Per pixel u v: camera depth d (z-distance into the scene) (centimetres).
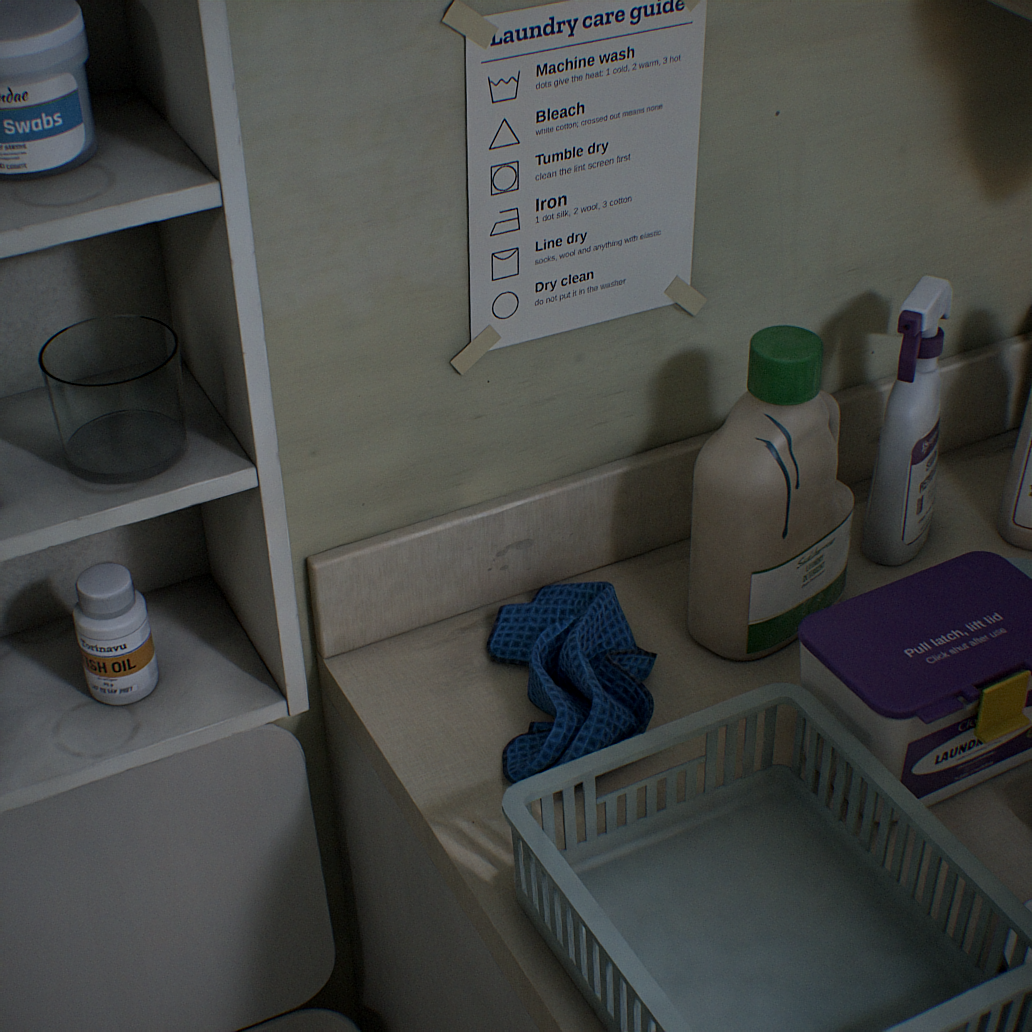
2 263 121.3
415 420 144.5
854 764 124.4
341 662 150.9
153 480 117.0
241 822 153.7
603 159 138.9
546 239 140.5
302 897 160.2
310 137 127.2
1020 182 160.5
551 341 146.4
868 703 126.0
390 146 130.4
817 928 124.7
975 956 118.1
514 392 147.5
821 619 133.0
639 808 135.4
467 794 137.4
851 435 165.2
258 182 127.3
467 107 131.2
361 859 159.0
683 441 158.0
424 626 154.3
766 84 142.4
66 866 148.1
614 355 150.1
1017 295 168.1
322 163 128.7
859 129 149.0
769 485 138.5
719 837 132.2
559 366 148.1
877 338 162.8
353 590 148.4
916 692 125.9
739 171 145.8
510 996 127.7
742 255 150.6
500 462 150.7
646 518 159.1
